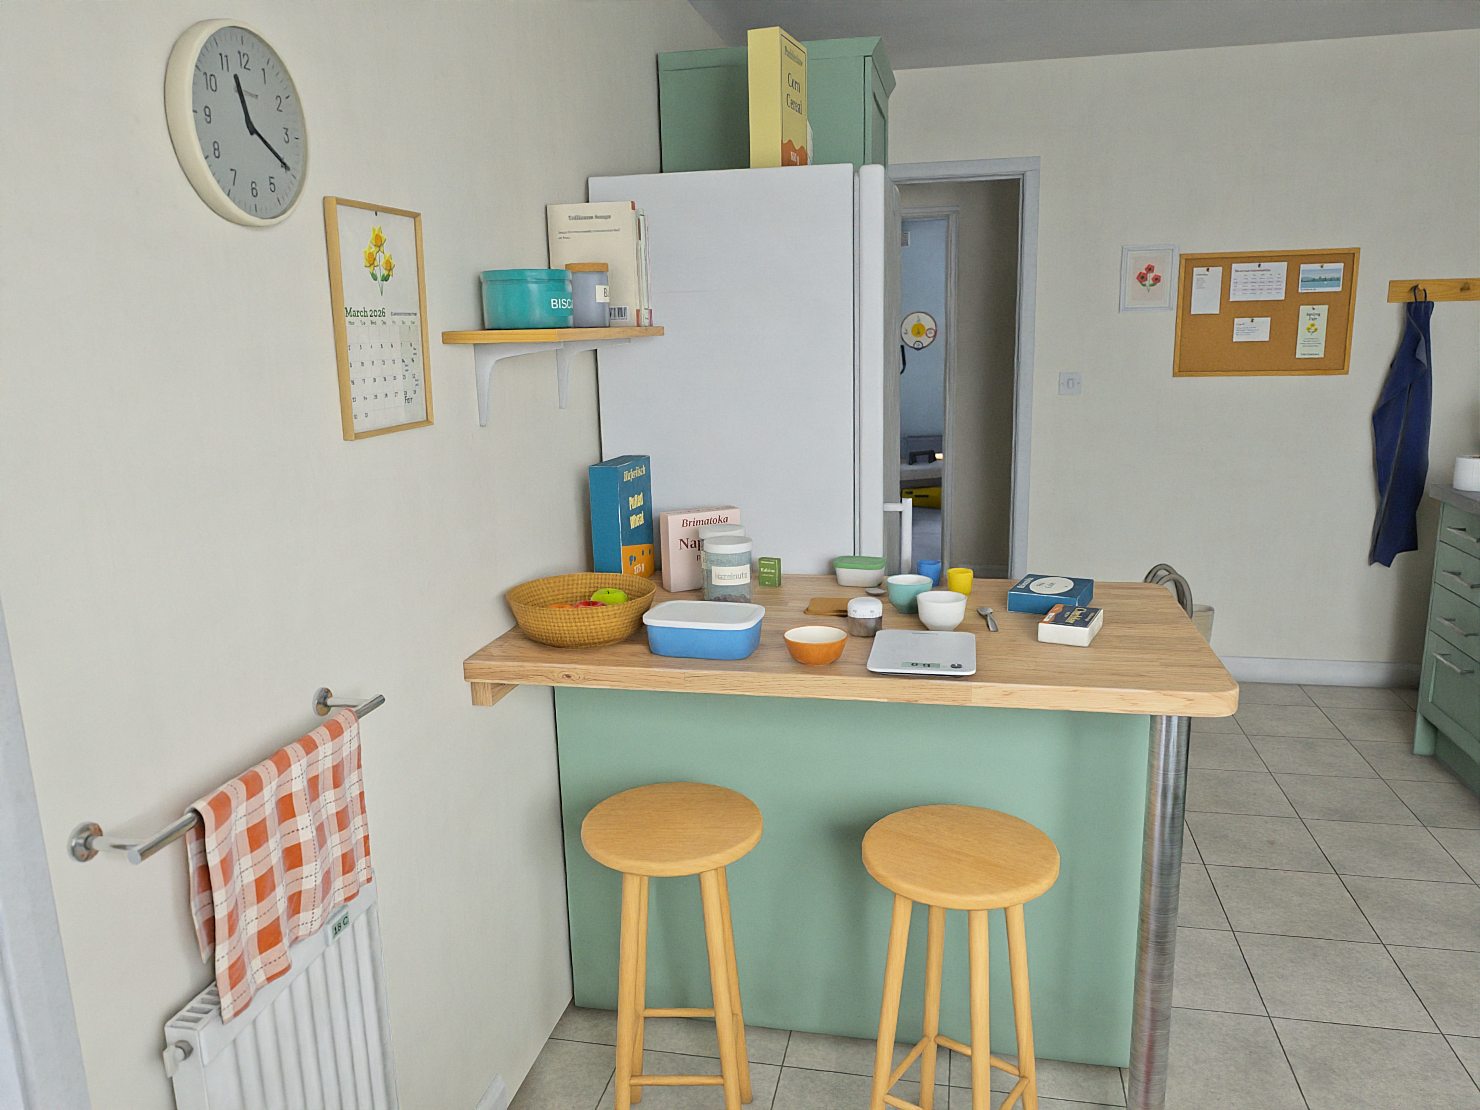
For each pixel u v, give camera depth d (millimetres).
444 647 1764
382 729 1580
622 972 1786
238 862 1147
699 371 2353
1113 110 3980
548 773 2219
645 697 2155
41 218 984
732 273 2293
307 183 1375
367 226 1487
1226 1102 2017
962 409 5882
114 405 1072
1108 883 2040
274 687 1331
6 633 941
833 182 2211
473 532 1859
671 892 2238
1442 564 3381
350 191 1471
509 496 2002
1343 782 3369
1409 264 3891
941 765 2058
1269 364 4046
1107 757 1988
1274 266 3968
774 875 2181
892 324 2516
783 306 2286
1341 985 2358
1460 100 3751
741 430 2362
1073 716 1985
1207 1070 2103
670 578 2242
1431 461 4014
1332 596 4188
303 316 1373
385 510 1576
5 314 949
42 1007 987
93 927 1060
